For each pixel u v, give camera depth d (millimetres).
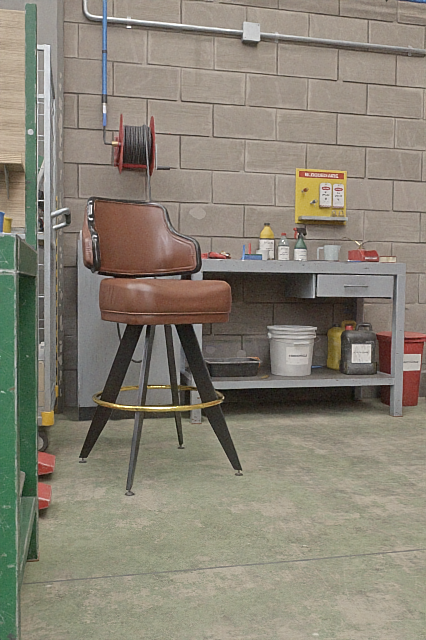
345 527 1877
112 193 3688
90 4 3605
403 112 4052
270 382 3352
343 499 2127
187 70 3744
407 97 4053
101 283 2420
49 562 1616
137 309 2161
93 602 1414
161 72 3712
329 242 3991
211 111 3788
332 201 3970
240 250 3872
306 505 2064
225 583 1513
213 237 3834
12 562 1072
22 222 1595
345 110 3967
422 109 4080
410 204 4099
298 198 3921
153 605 1404
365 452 2742
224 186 3829
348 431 3142
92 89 3632
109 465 2498
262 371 3686
